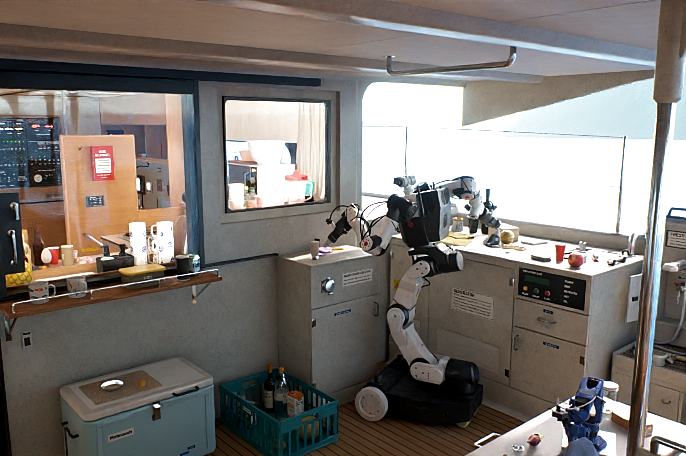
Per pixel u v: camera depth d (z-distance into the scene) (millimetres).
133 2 1667
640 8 1735
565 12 1799
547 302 3441
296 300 3656
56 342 2984
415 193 3558
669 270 3231
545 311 3455
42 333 2936
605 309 3372
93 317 3085
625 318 3554
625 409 2321
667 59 1526
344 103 3961
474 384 3540
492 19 1921
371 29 2129
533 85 4234
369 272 3819
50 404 3004
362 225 3488
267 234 3706
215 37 2334
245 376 3739
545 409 3527
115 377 3053
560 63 3283
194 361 3495
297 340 3694
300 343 3673
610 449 2079
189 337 3454
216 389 3616
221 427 3532
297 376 3737
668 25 1515
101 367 3146
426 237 3468
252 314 3712
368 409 3618
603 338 3403
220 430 3497
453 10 1772
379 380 3649
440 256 3487
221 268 3529
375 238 3353
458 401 3491
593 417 2038
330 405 3312
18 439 2929
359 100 4040
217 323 3560
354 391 3873
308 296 3558
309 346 3608
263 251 3703
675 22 1506
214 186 3430
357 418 3644
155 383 2984
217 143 3407
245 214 3635
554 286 3391
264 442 3222
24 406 2927
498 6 1711
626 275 3487
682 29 1505
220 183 3499
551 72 3844
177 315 3387
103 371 3156
